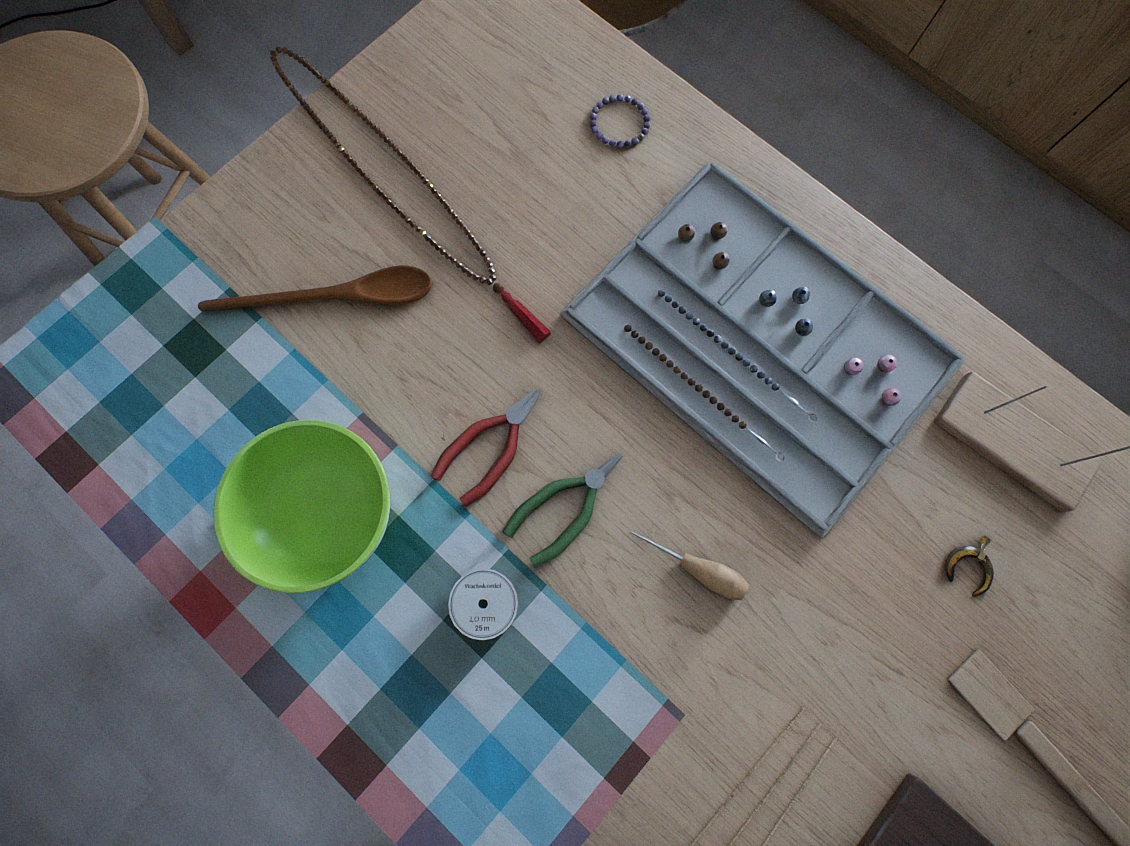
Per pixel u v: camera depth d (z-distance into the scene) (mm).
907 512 657
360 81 764
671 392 674
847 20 1815
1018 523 657
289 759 1375
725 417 669
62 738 1376
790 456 660
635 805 590
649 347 678
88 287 696
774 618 630
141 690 1401
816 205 737
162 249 708
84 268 1628
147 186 1685
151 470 652
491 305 701
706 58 1812
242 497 608
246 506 612
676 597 633
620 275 704
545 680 612
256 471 615
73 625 1430
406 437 665
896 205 1714
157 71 1768
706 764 599
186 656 1419
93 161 1194
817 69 1810
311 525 623
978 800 596
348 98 759
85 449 655
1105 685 622
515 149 747
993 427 663
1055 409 686
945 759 604
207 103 1747
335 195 729
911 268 721
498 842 580
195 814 1348
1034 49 1502
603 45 783
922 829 573
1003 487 665
